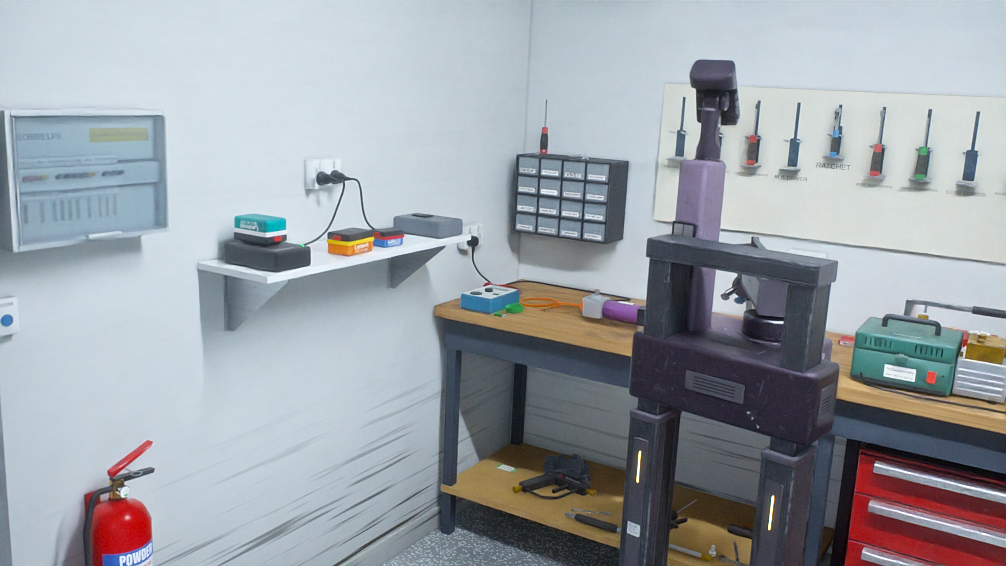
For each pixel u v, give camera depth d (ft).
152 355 7.468
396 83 9.623
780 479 6.726
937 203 9.541
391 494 10.664
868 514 8.744
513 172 11.945
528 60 11.848
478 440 12.204
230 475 8.416
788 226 10.382
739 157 10.553
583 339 9.742
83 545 6.783
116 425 7.271
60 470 6.902
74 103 6.558
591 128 11.535
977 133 9.249
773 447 6.786
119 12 6.755
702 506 11.040
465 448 11.946
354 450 9.942
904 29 9.501
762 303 7.397
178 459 7.863
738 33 10.397
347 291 9.446
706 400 7.079
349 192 9.243
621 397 11.902
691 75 7.235
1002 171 9.185
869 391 8.292
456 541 11.266
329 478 9.648
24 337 6.498
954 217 9.477
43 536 6.862
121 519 6.855
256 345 8.452
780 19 10.133
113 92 6.811
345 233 8.252
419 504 11.206
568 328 9.969
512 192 11.999
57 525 6.950
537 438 12.689
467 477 11.545
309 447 9.300
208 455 8.149
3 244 6.044
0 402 6.050
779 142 10.290
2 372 6.397
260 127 8.098
